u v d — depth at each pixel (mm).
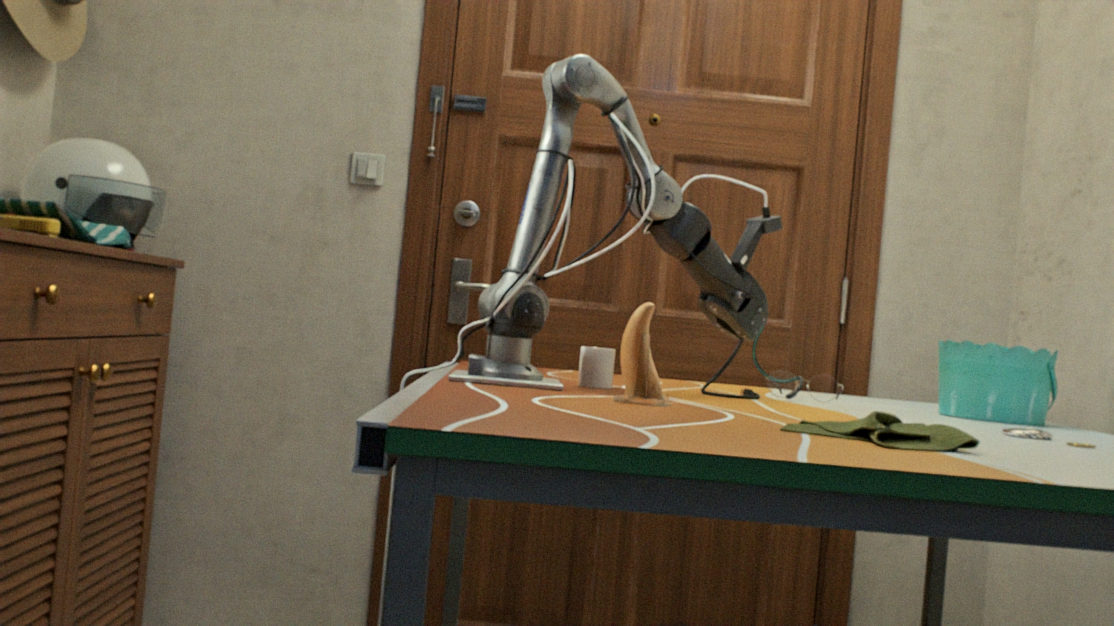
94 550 2070
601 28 2476
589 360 1629
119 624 2234
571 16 2473
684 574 2469
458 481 844
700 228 1665
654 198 1619
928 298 2491
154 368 2323
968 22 2502
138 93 2431
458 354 1534
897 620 2481
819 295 2483
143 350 2217
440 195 2457
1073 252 2231
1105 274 2099
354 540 2438
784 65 2490
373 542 2439
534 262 1540
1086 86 2241
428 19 2446
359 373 2442
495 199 2465
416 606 841
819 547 2477
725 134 2480
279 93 2443
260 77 2441
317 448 2437
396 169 2450
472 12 2461
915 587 2483
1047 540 868
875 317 2486
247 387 2433
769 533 2476
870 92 2480
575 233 2468
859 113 2496
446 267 2453
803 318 2481
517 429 894
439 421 900
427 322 2449
